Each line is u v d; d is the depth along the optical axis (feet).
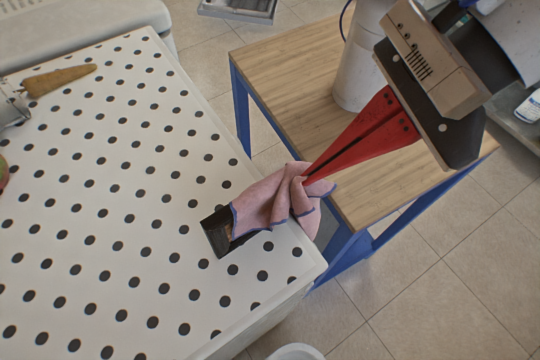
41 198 1.523
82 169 1.606
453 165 0.787
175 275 1.376
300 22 6.580
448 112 0.650
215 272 1.388
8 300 1.304
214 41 6.203
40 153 1.642
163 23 2.334
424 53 0.683
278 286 1.370
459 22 5.649
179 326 1.281
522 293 4.116
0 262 1.374
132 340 1.250
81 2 2.252
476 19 0.743
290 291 1.369
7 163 1.515
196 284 1.361
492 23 0.682
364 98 1.898
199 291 1.348
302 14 6.711
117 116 1.775
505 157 5.138
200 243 1.448
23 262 1.378
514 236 4.489
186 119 1.782
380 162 1.840
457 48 0.751
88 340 1.245
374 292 4.053
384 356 3.711
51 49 2.041
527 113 4.590
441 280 4.156
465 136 0.763
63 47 2.067
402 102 0.908
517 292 4.120
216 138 1.728
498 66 0.718
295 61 2.214
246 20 6.039
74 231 1.452
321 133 1.923
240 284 1.368
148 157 1.655
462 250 4.362
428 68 0.676
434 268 4.228
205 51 6.058
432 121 0.812
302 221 1.429
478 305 4.023
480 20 0.700
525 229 4.547
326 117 1.984
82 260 1.391
